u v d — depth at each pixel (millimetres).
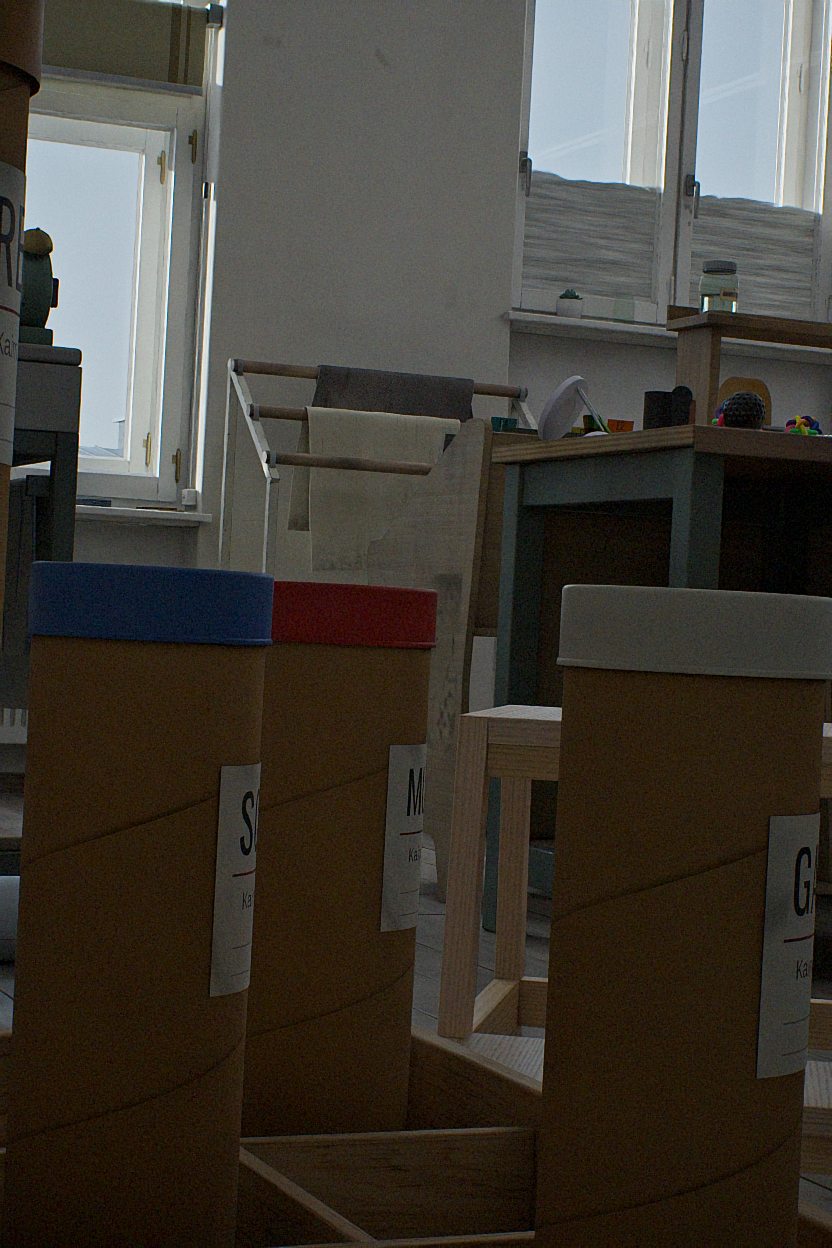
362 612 937
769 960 674
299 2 7085
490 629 4765
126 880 753
